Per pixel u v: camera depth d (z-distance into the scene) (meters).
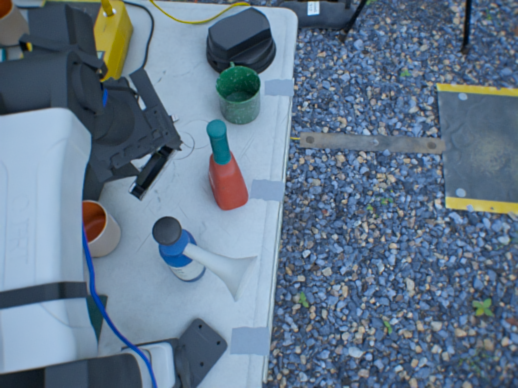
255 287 0.744
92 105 0.367
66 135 0.324
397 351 1.383
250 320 0.721
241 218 0.799
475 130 1.702
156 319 0.728
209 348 0.694
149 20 1.023
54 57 0.343
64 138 0.322
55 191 0.308
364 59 1.889
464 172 1.626
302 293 1.455
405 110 1.762
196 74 0.948
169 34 1.001
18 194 0.303
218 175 0.729
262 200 0.813
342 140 1.706
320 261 1.507
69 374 0.260
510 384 1.327
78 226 0.336
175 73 0.952
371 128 1.732
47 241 0.293
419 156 1.672
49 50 0.395
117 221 0.807
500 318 1.410
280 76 0.937
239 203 0.797
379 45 1.912
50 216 0.300
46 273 0.286
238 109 0.836
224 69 0.930
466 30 1.788
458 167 1.636
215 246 0.778
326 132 1.742
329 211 1.591
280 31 0.992
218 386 0.680
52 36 0.397
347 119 1.759
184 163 0.854
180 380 0.586
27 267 0.286
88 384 0.259
